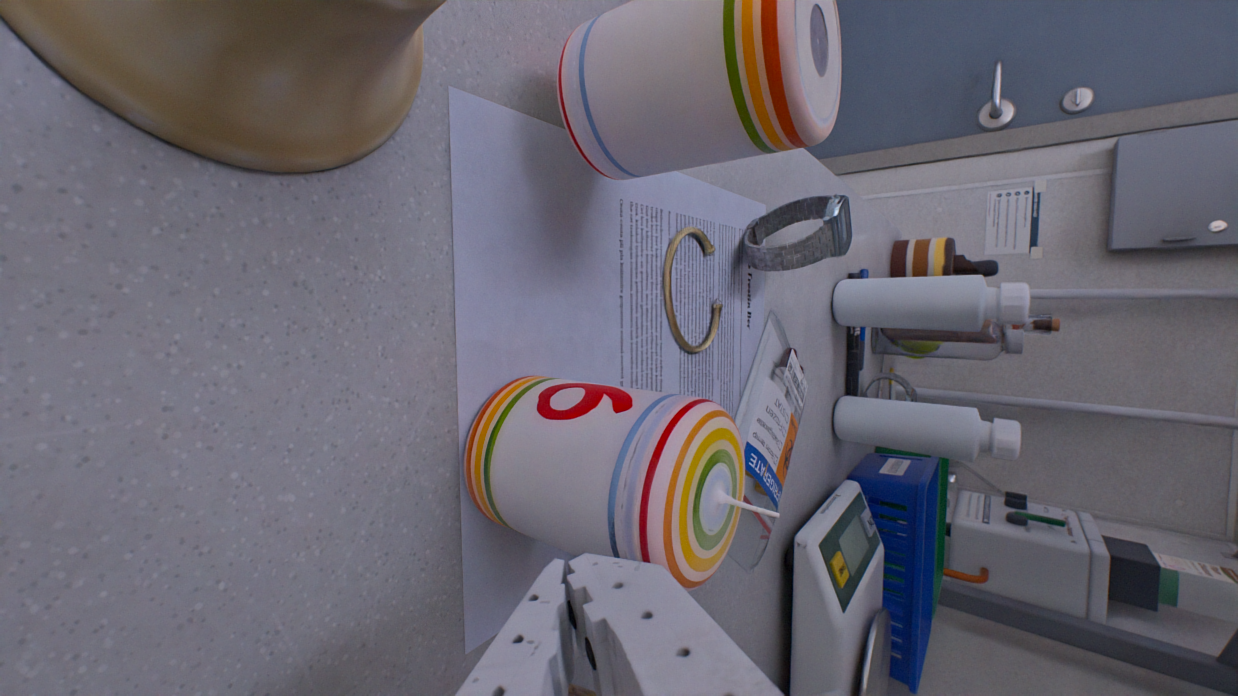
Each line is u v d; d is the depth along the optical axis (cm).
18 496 8.7
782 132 13.2
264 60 9.2
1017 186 124.4
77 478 9.2
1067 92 124.6
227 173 10.8
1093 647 66.5
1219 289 100.3
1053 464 121.8
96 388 9.4
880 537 54.7
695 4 12.6
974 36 136.0
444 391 15.3
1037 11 128.0
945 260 70.4
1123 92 119.1
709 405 13.4
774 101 12.4
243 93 9.7
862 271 58.1
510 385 16.5
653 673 6.9
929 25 142.1
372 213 13.3
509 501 14.5
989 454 129.3
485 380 16.5
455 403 15.6
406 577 14.6
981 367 129.8
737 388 32.5
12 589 8.7
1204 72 111.4
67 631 9.2
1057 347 120.8
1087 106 122.4
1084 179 117.0
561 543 13.9
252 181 11.2
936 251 71.3
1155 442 111.3
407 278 14.2
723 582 32.1
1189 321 107.7
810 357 44.9
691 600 8.3
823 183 45.8
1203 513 107.3
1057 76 126.1
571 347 19.7
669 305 24.9
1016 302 41.0
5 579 8.6
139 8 8.3
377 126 12.5
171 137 9.9
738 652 7.1
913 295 44.9
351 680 13.4
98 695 9.6
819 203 33.5
